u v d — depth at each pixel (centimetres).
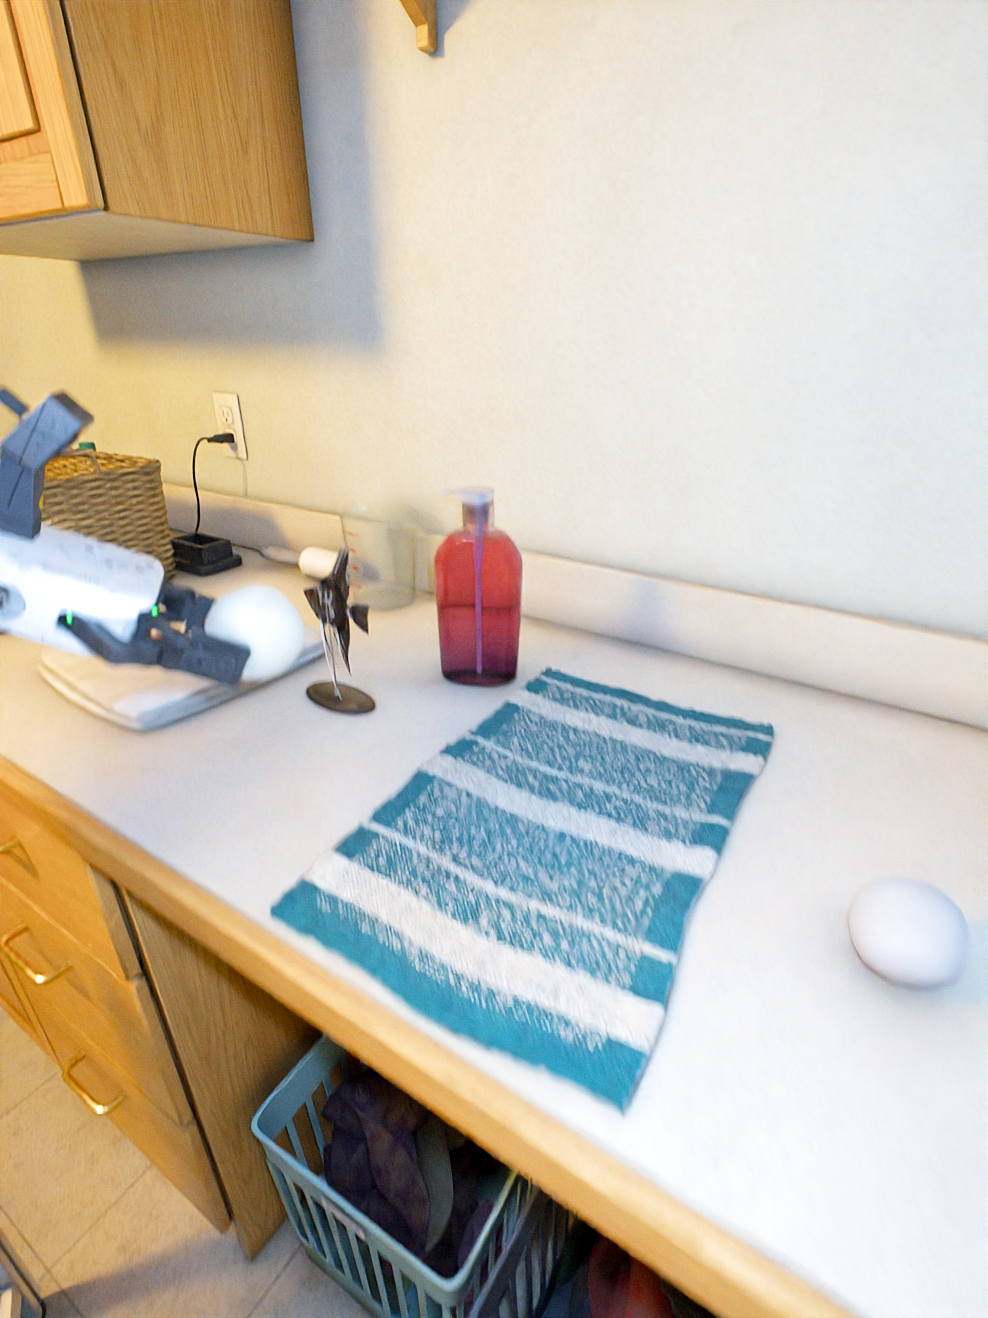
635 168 71.9
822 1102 37.3
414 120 82.9
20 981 105.9
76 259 125.1
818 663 79.6
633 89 69.3
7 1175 112.5
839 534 74.8
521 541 98.3
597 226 76.2
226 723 72.8
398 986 43.1
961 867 53.9
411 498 106.5
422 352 95.1
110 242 100.3
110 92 71.5
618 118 71.0
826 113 61.8
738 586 83.3
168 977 74.0
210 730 71.5
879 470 70.4
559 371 85.2
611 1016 41.4
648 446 82.7
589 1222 101.8
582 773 64.2
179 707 73.2
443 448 99.5
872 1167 34.4
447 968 44.5
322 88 87.9
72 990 87.1
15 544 39.4
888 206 62.0
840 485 72.9
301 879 51.4
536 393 88.1
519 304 84.7
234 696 78.2
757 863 54.1
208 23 78.0
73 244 103.0
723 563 83.2
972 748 69.5
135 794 61.6
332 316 101.2
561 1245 104.4
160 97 75.7
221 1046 84.2
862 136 61.1
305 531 120.3
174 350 123.7
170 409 131.0
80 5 67.4
